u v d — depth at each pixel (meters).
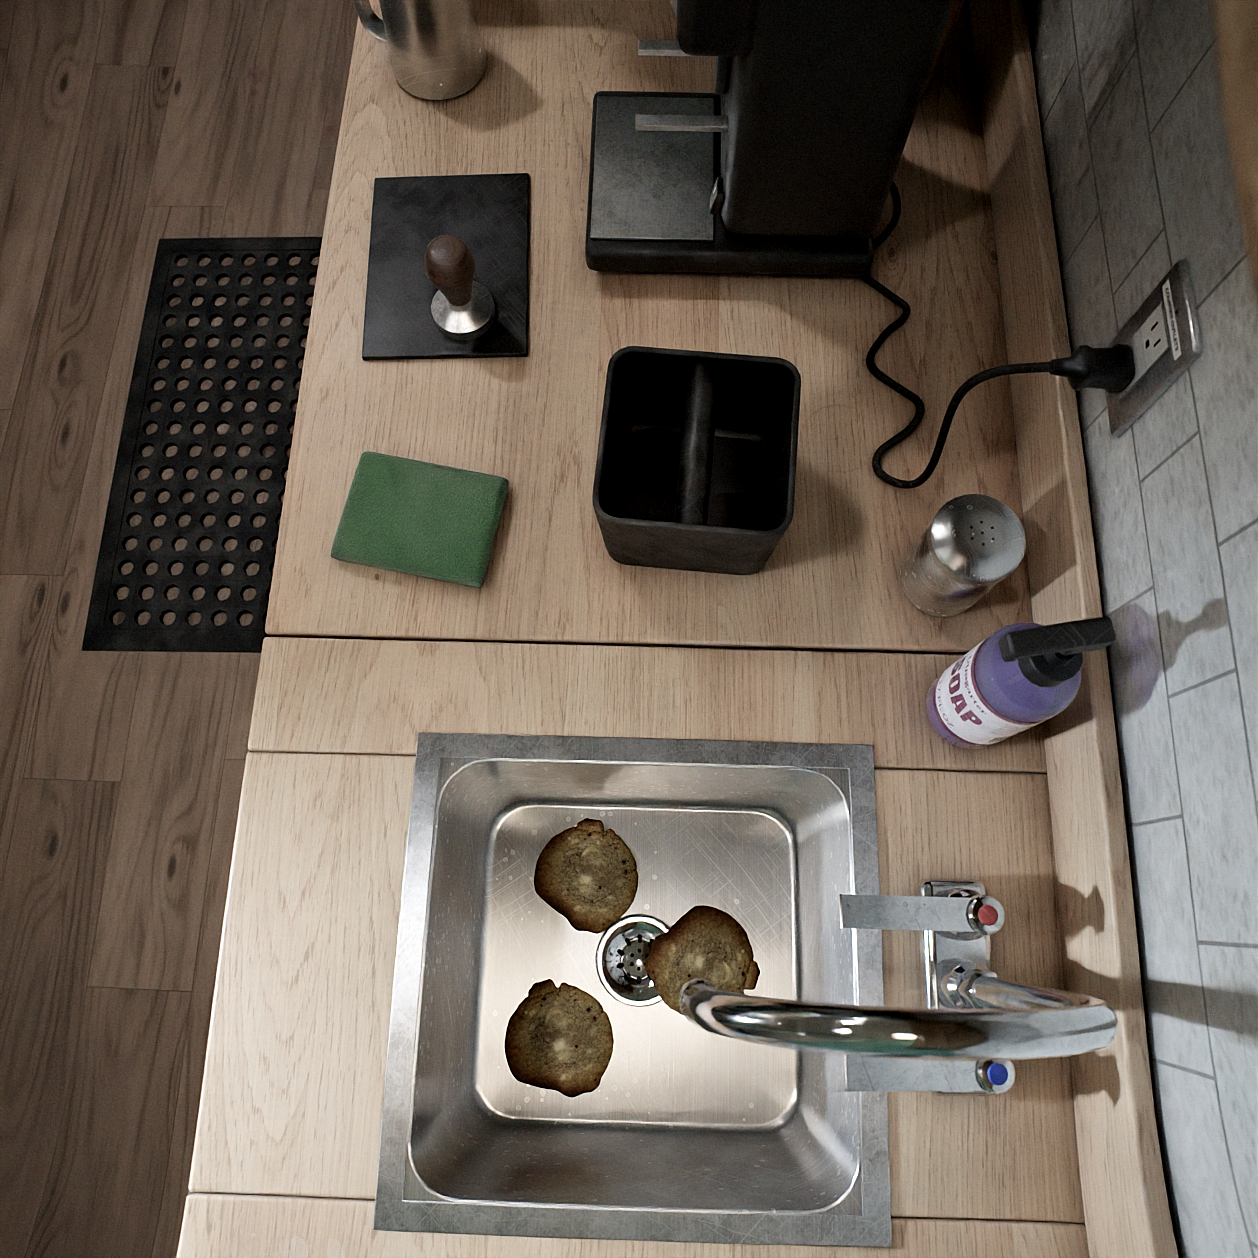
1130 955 0.628
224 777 1.664
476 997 0.889
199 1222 0.666
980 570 0.695
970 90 0.947
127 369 1.899
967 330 0.867
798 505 0.819
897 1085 0.608
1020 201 0.830
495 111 0.943
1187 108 0.603
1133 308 0.667
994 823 0.741
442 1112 0.767
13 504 1.817
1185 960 0.581
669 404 0.804
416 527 0.792
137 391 1.876
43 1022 1.550
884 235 0.886
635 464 0.810
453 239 0.787
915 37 0.634
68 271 1.968
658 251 0.848
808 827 0.873
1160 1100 0.604
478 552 0.786
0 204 2.017
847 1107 0.710
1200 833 0.570
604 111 0.887
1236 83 0.161
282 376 1.880
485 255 0.887
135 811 1.648
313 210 2.004
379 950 0.718
